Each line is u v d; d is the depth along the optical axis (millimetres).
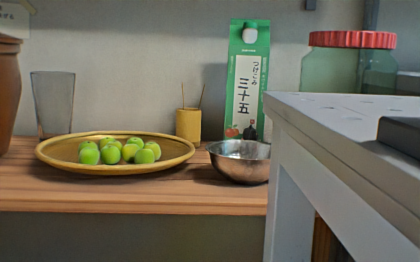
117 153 773
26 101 1020
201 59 1022
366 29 998
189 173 768
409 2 1022
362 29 1021
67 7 980
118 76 1019
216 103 1046
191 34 1008
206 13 1000
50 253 1104
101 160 775
